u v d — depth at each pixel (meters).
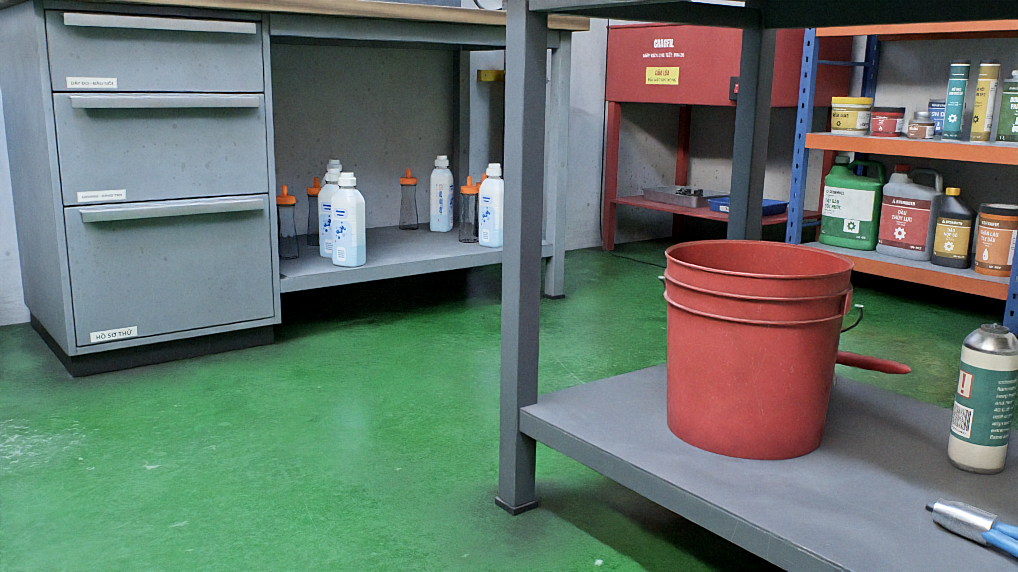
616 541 1.321
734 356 1.156
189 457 1.586
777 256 1.341
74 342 1.949
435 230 2.915
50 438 1.656
